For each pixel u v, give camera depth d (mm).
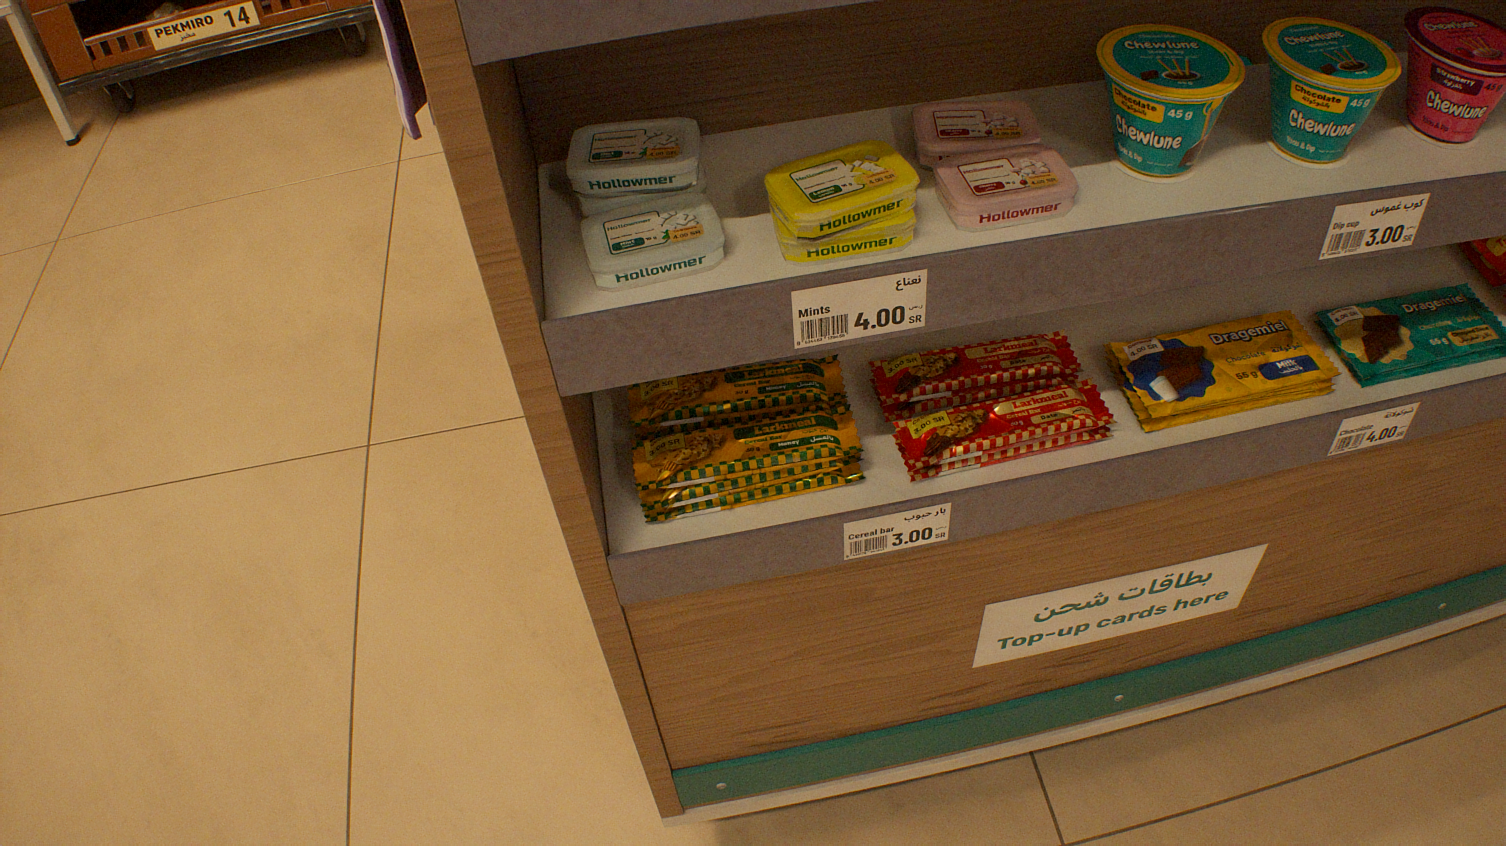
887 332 477
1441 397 593
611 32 357
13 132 1898
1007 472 592
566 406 494
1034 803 878
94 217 1632
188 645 1049
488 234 408
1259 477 623
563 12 349
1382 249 494
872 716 742
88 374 1359
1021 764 904
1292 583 727
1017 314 484
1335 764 867
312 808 920
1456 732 867
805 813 892
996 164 490
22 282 1530
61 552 1147
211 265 1499
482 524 1133
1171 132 471
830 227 455
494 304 433
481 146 381
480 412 1245
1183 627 738
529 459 1190
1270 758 879
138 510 1183
